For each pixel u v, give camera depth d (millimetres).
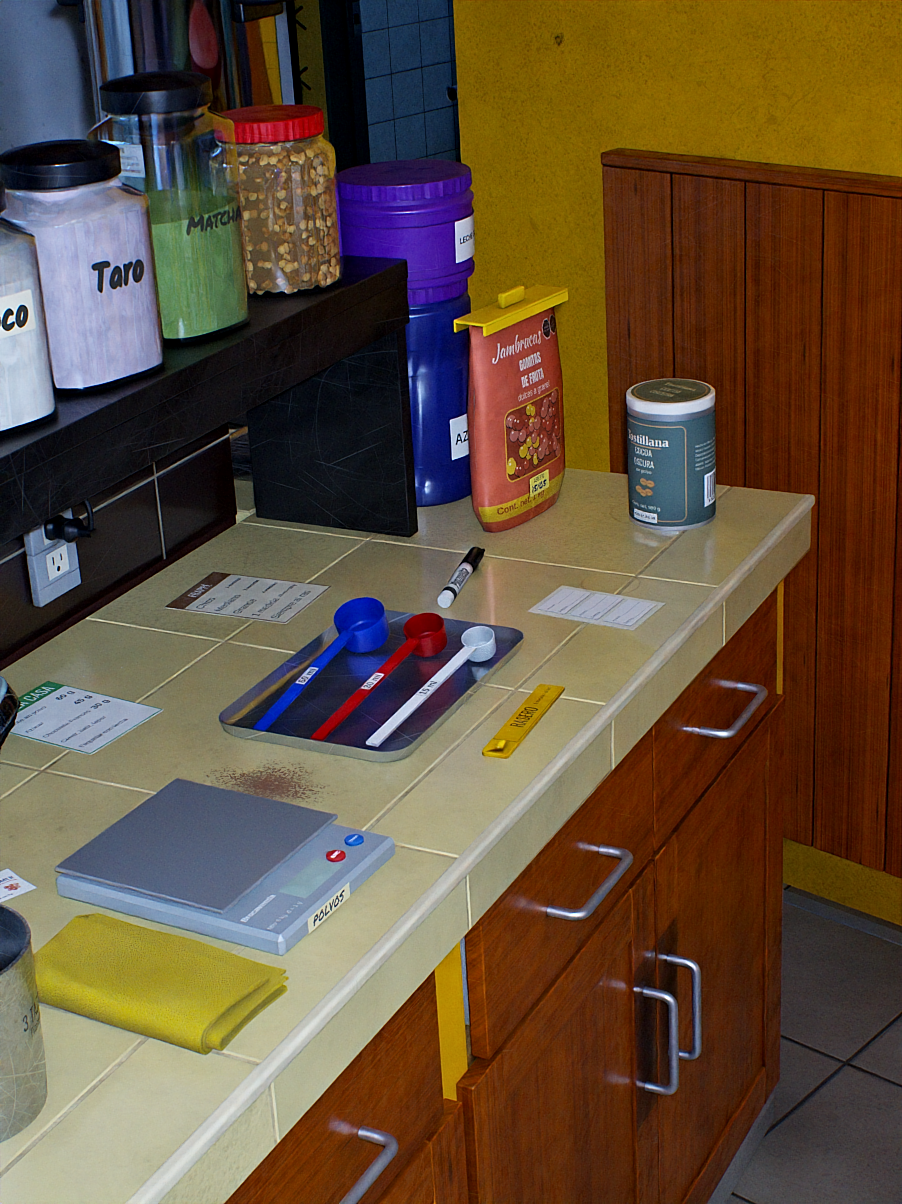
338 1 6083
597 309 3185
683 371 3039
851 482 2899
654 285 3023
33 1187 1296
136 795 1786
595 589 2161
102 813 1758
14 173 1757
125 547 2242
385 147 6824
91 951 1507
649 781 2052
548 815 1797
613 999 2058
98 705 1959
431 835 1691
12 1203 1282
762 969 2530
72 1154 1325
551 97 3109
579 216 3148
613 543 2281
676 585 2159
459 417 2397
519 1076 1848
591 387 3246
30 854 1698
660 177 2951
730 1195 2609
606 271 3076
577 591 2154
